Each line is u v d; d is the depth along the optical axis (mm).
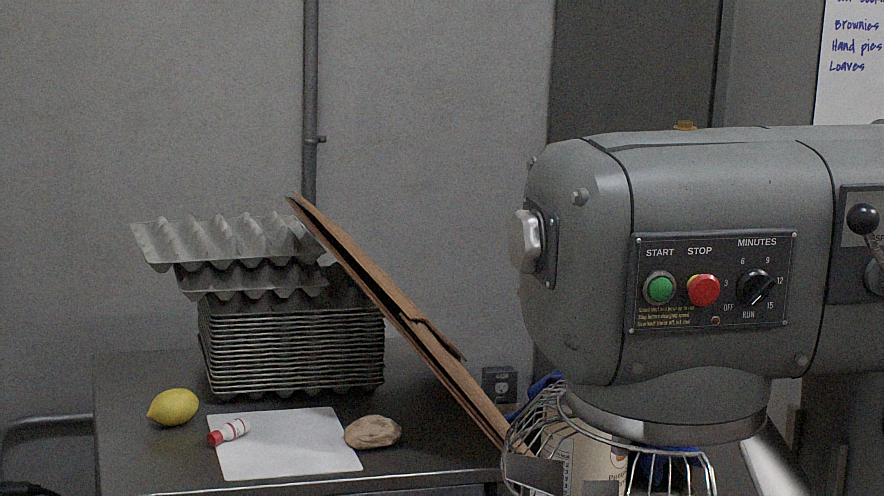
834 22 2500
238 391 2363
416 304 3480
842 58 2523
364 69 3284
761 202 1683
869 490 1898
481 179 3433
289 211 3332
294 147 3293
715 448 2686
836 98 2542
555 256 1709
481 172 3428
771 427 1848
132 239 3255
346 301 2417
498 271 3511
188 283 2319
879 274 1717
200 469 2130
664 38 2730
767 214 1686
